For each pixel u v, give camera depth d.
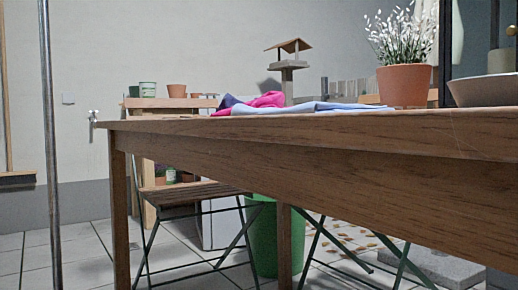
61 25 2.517
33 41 2.431
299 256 1.677
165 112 2.461
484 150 0.160
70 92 2.552
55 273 1.230
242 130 0.345
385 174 0.258
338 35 3.943
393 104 0.792
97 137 2.667
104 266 1.823
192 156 0.572
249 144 0.418
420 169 0.234
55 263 1.229
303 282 1.446
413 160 0.238
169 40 2.934
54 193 1.220
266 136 0.310
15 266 1.842
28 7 2.409
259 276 1.669
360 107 0.657
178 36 2.973
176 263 1.842
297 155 0.343
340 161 0.295
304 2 3.673
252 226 1.660
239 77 3.296
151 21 2.851
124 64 2.752
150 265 1.824
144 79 2.837
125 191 1.145
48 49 1.198
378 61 4.309
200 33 3.077
